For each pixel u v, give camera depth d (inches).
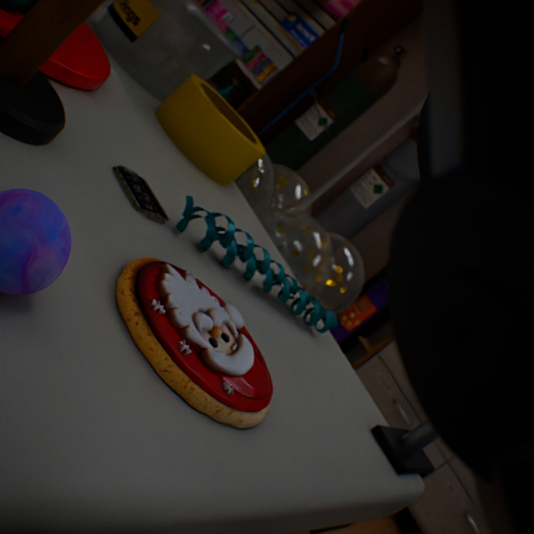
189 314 11.07
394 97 149.84
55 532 6.54
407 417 100.93
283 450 11.80
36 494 6.19
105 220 12.51
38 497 6.19
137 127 19.14
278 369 14.66
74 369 8.29
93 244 11.35
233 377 10.99
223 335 11.83
